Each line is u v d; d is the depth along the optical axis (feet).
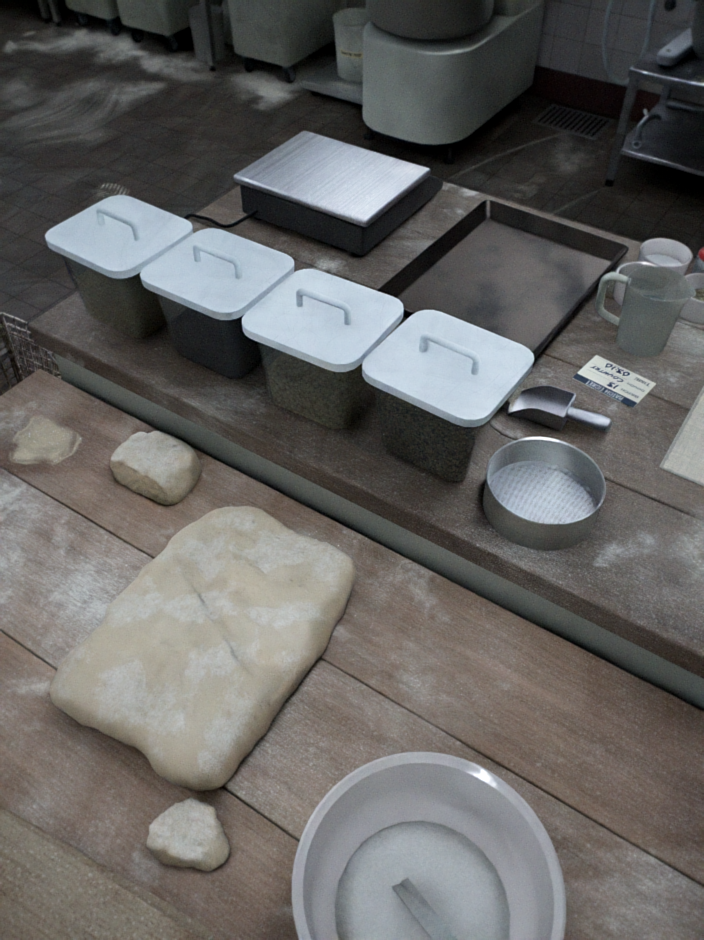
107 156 12.519
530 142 12.872
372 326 3.694
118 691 3.100
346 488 3.761
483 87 12.016
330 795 2.649
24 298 10.009
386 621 3.561
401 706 3.306
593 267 4.890
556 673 3.392
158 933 2.680
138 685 3.117
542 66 13.673
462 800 2.827
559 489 3.692
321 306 3.796
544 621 3.607
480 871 2.760
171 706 3.047
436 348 3.588
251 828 2.966
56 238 4.176
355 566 3.761
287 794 3.050
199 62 15.016
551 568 3.393
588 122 13.343
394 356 3.550
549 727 3.231
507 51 12.209
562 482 3.672
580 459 3.631
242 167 12.292
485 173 12.184
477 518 3.575
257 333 3.650
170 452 3.976
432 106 11.671
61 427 4.380
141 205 4.401
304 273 3.967
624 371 4.246
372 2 11.154
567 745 3.181
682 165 11.202
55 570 3.743
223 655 3.182
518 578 3.458
